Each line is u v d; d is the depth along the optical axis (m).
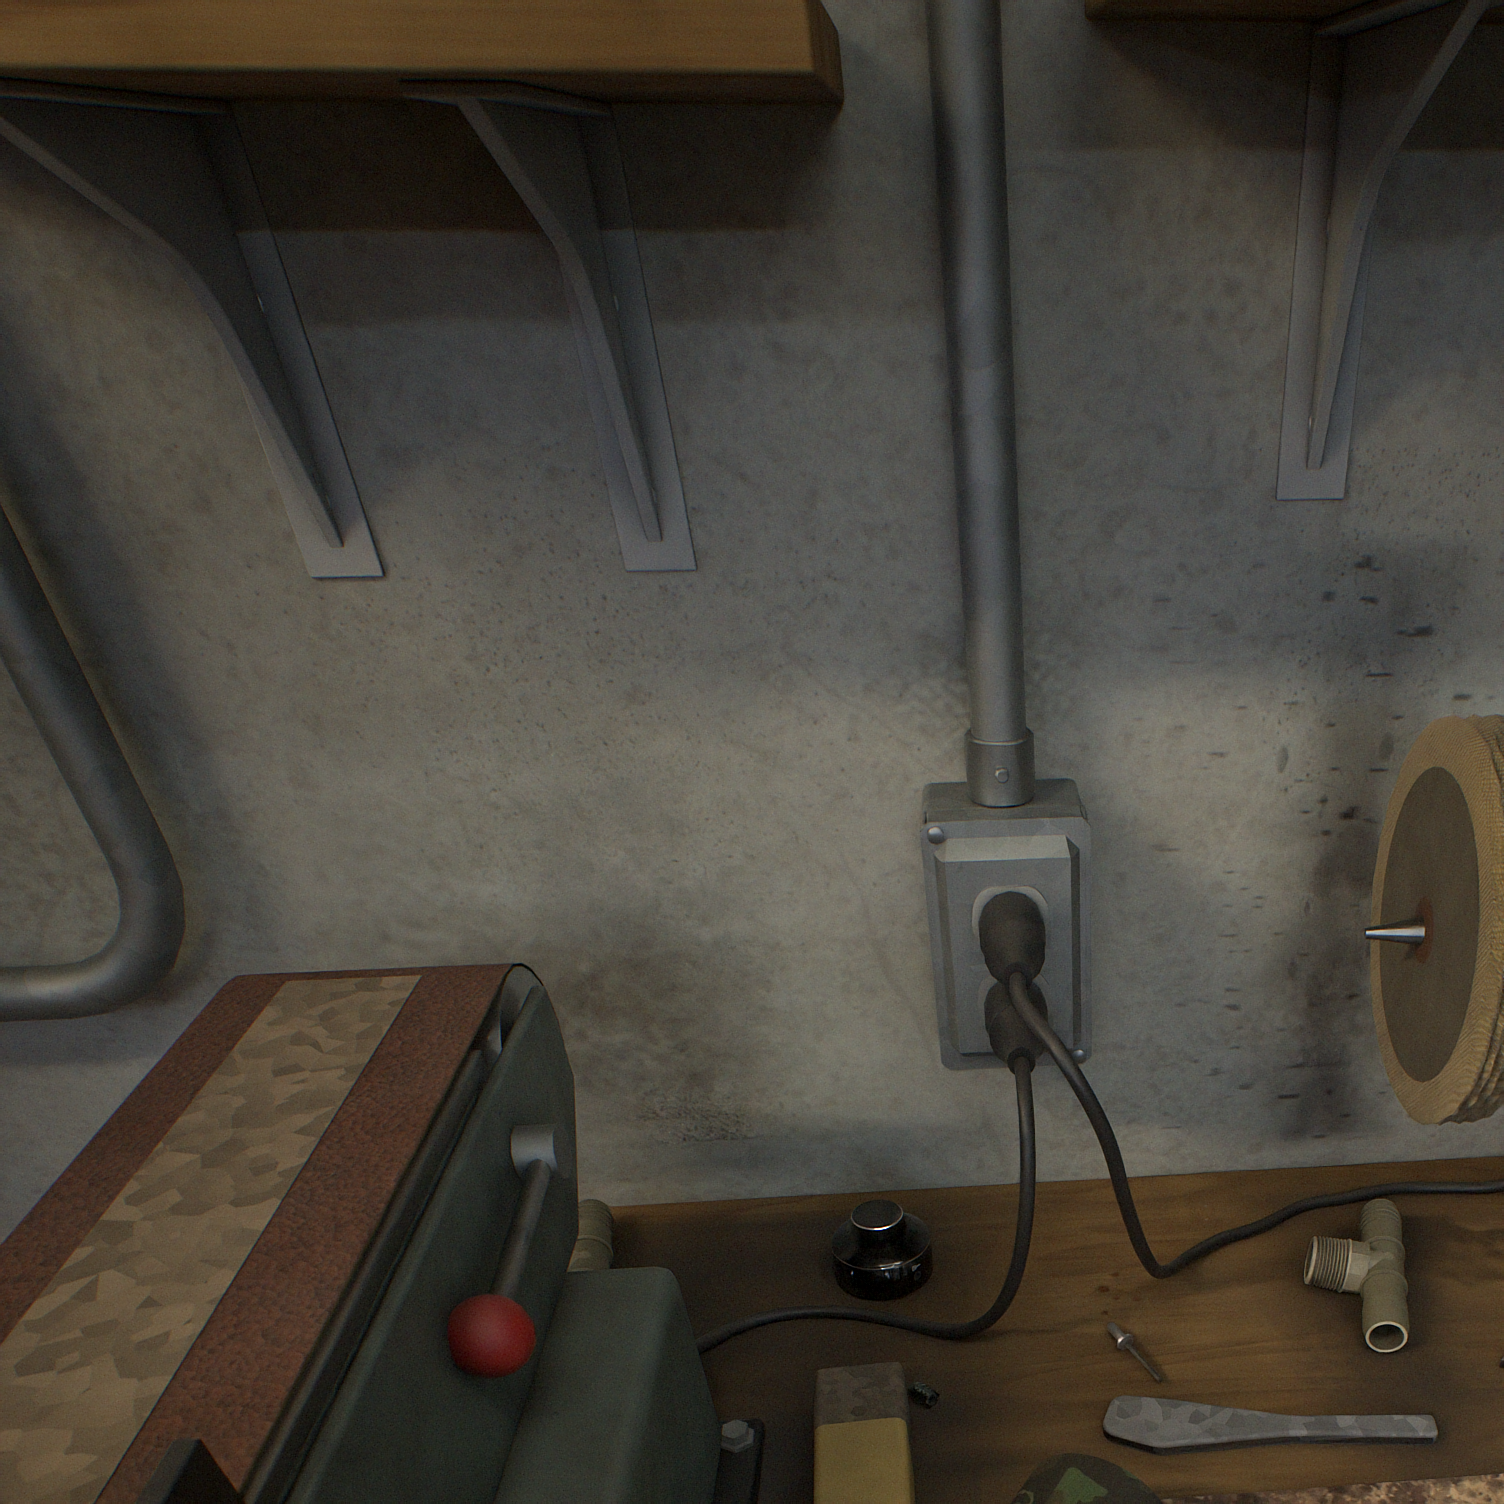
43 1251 0.354
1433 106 0.445
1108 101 0.436
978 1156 0.717
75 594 0.500
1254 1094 0.708
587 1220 0.663
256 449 0.476
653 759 0.561
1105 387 0.489
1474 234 0.469
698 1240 0.687
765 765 0.568
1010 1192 0.722
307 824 0.565
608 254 0.448
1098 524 0.518
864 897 0.612
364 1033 0.444
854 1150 0.706
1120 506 0.515
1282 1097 0.709
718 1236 0.690
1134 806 0.596
